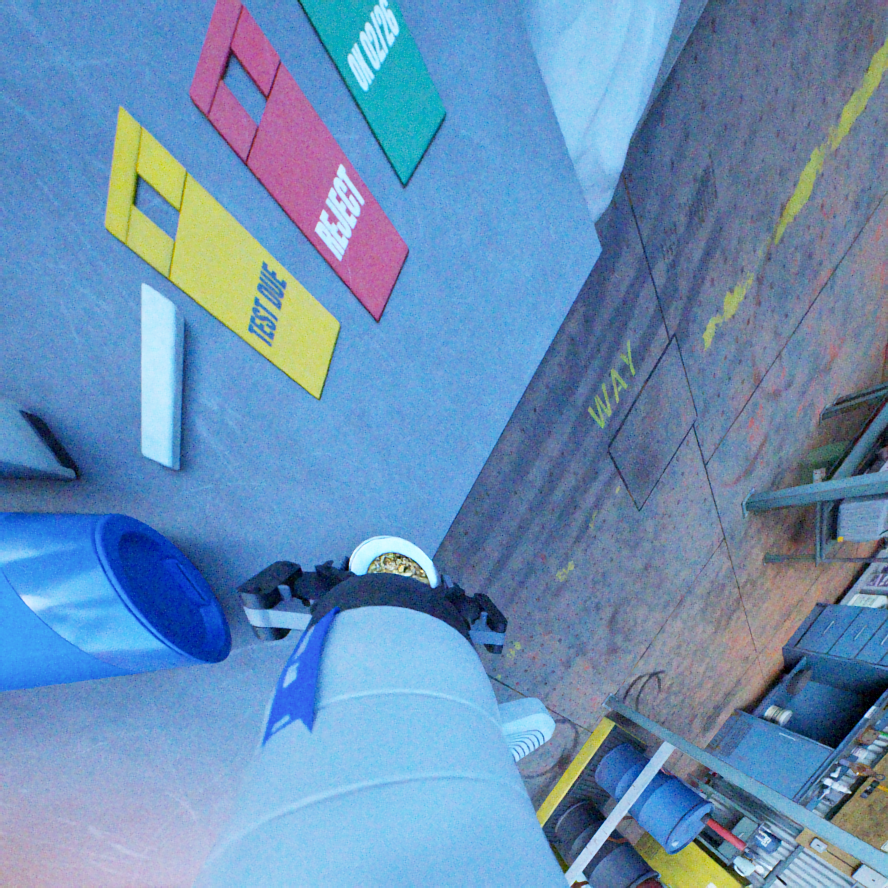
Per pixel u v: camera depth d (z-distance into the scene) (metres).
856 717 2.710
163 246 0.146
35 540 0.128
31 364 0.144
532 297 0.226
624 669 1.728
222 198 0.149
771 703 2.831
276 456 0.197
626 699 1.882
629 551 1.344
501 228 0.202
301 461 0.204
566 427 0.971
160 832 0.262
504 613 1.165
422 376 0.215
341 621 0.084
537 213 0.207
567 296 0.237
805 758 2.406
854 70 0.925
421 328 0.204
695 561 1.611
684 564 1.576
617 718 1.931
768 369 1.276
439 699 0.068
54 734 0.203
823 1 0.810
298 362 0.183
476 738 0.065
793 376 1.367
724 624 2.081
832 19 0.838
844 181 1.070
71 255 0.138
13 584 0.124
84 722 0.208
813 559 1.735
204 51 0.132
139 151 0.134
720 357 1.137
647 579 1.486
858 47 0.902
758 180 0.928
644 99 0.520
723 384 1.198
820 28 0.834
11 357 0.141
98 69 0.124
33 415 0.147
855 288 1.317
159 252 0.147
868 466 1.425
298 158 0.154
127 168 0.134
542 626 1.288
